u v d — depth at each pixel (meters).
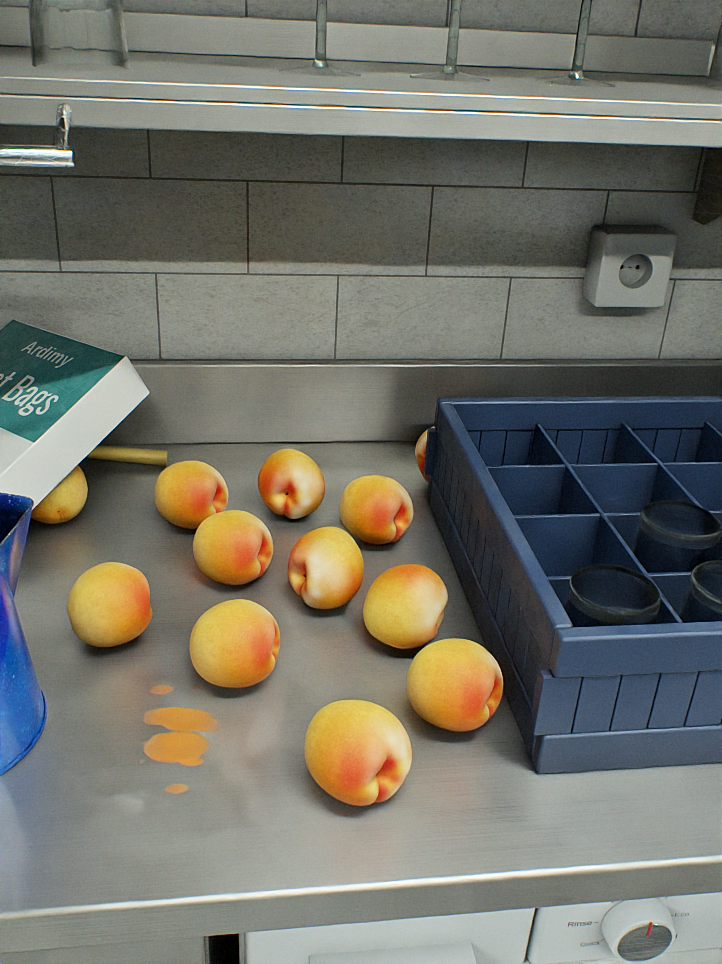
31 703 0.652
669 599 0.731
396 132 0.688
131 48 0.895
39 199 0.960
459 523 0.869
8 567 0.619
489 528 0.761
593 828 0.615
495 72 0.889
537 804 0.631
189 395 1.066
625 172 1.026
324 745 0.596
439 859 0.587
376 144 0.978
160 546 0.895
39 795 0.617
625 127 0.708
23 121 0.652
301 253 1.022
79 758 0.648
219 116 0.667
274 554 0.892
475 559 0.814
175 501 0.887
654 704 0.639
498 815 0.621
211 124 0.668
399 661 0.759
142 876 0.566
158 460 1.030
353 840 0.597
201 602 0.818
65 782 0.628
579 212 1.041
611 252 1.024
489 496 0.766
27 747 0.648
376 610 0.745
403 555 0.902
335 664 0.752
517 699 0.694
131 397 0.897
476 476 0.799
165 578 0.848
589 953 0.711
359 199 1.003
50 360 0.916
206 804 0.617
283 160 0.973
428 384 1.098
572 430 0.974
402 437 1.127
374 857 0.586
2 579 0.615
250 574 0.819
